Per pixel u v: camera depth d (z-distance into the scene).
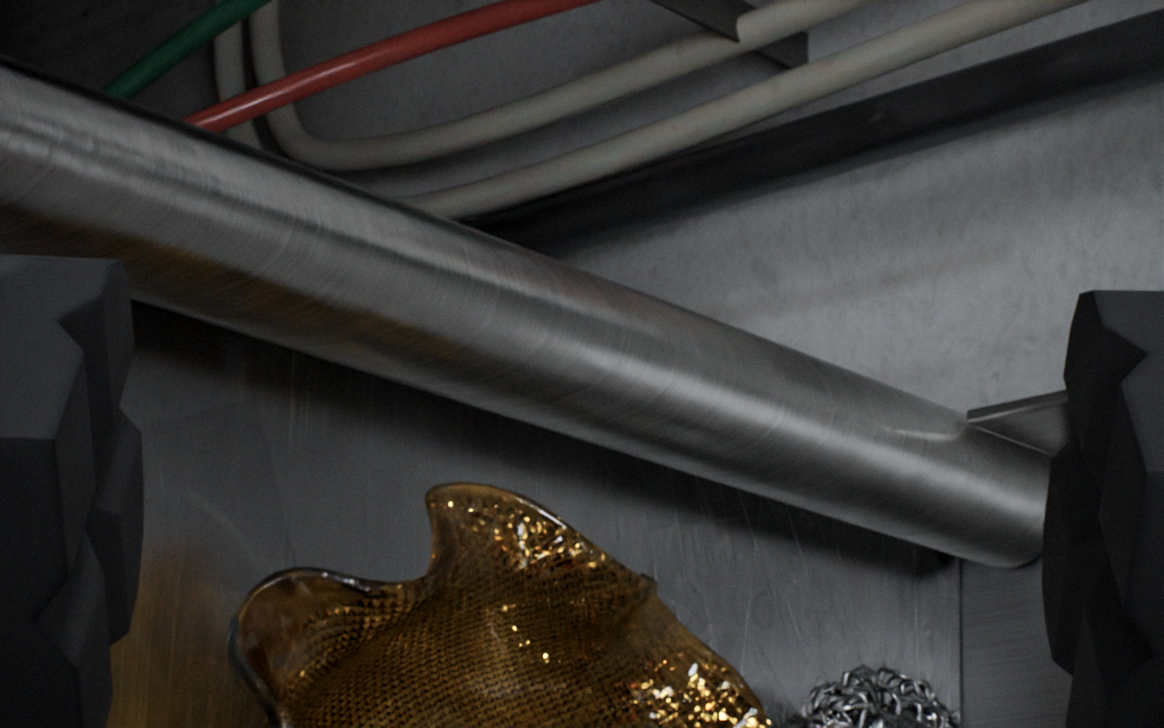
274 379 0.592
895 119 0.841
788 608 0.710
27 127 0.504
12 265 0.113
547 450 0.653
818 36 0.919
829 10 0.866
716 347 0.645
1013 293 0.834
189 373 0.575
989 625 0.760
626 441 0.638
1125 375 0.110
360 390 0.611
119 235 0.523
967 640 0.764
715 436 0.648
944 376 0.846
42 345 0.107
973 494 0.717
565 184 0.942
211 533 0.571
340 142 1.037
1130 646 0.108
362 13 1.104
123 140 0.522
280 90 0.916
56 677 0.107
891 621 0.742
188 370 0.575
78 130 0.514
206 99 1.169
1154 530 0.103
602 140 0.931
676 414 0.636
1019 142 0.846
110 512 0.116
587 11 1.006
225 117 0.914
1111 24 0.793
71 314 0.110
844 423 0.676
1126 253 0.807
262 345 0.591
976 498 0.718
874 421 0.685
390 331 0.575
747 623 0.696
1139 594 0.104
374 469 0.609
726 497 0.699
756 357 0.656
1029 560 0.750
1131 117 0.817
